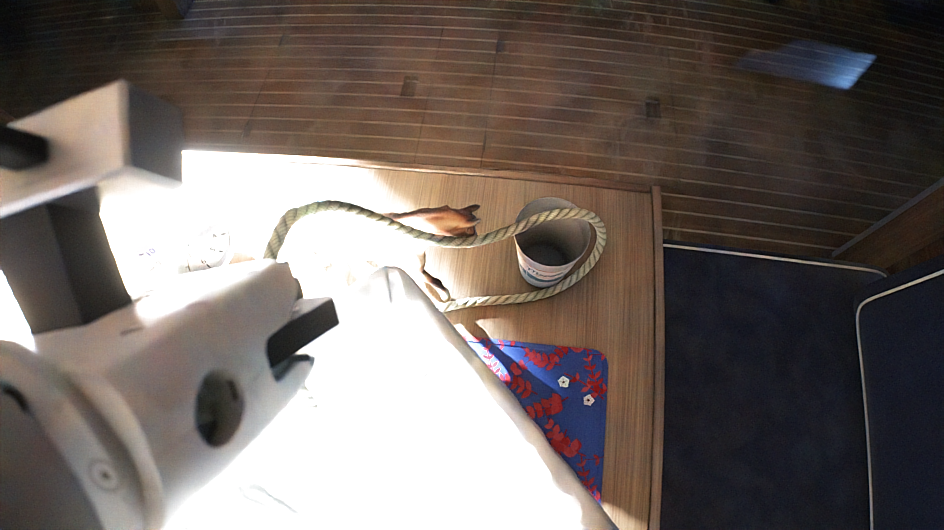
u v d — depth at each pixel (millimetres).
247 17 1701
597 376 481
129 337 106
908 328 611
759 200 1347
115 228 565
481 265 529
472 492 433
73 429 89
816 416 686
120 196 117
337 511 428
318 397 353
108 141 102
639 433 461
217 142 1488
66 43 1738
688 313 750
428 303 297
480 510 425
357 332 313
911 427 579
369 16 1663
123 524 95
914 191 1346
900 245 873
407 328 337
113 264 131
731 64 1537
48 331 118
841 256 1074
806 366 714
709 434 686
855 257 1020
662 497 655
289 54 1613
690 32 1594
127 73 1637
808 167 1384
